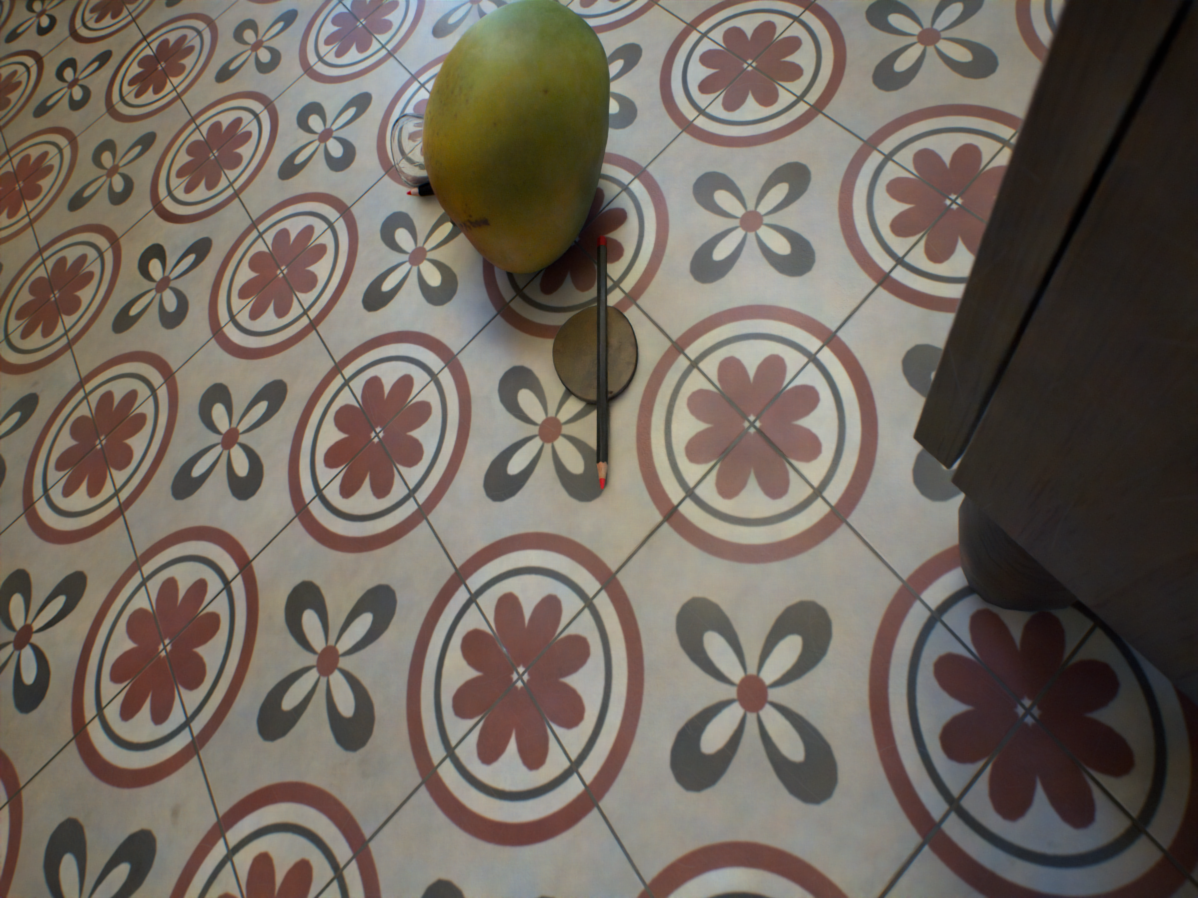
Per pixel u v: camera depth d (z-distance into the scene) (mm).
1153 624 222
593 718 376
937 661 344
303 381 528
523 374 478
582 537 419
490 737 386
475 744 386
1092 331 172
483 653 406
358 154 620
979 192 442
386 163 604
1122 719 315
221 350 565
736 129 516
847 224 458
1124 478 193
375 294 545
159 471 530
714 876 332
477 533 438
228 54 746
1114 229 150
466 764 383
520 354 485
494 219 435
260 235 610
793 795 337
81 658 479
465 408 479
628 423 442
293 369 536
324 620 442
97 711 459
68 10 886
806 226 466
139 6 842
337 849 383
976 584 330
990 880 304
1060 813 307
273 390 532
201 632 462
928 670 343
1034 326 187
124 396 574
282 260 590
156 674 458
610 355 459
